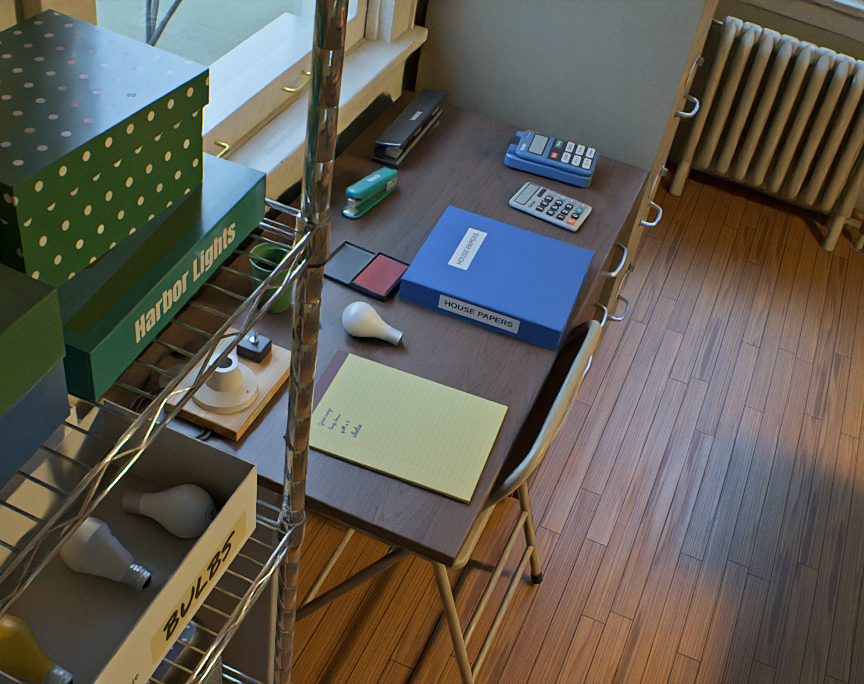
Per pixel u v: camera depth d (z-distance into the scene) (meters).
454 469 1.545
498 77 2.336
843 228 3.658
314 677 2.102
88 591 1.050
